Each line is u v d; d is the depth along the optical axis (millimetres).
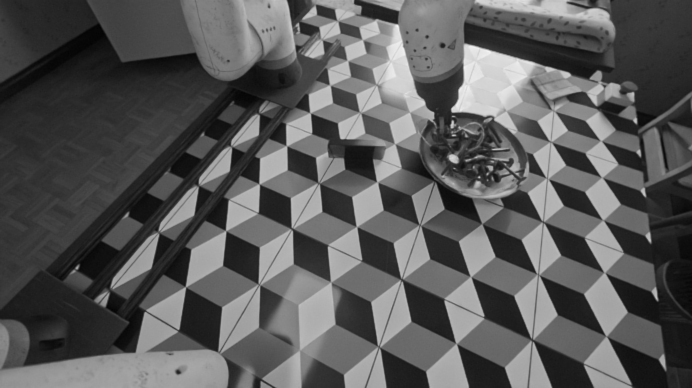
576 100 880
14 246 1336
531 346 531
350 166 730
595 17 1014
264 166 722
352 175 716
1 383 188
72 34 2004
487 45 1117
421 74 478
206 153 738
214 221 642
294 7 2185
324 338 529
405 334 536
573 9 1156
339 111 828
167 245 611
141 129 1719
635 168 751
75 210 1437
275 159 734
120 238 616
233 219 646
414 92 878
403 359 515
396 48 991
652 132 1260
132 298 538
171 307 549
